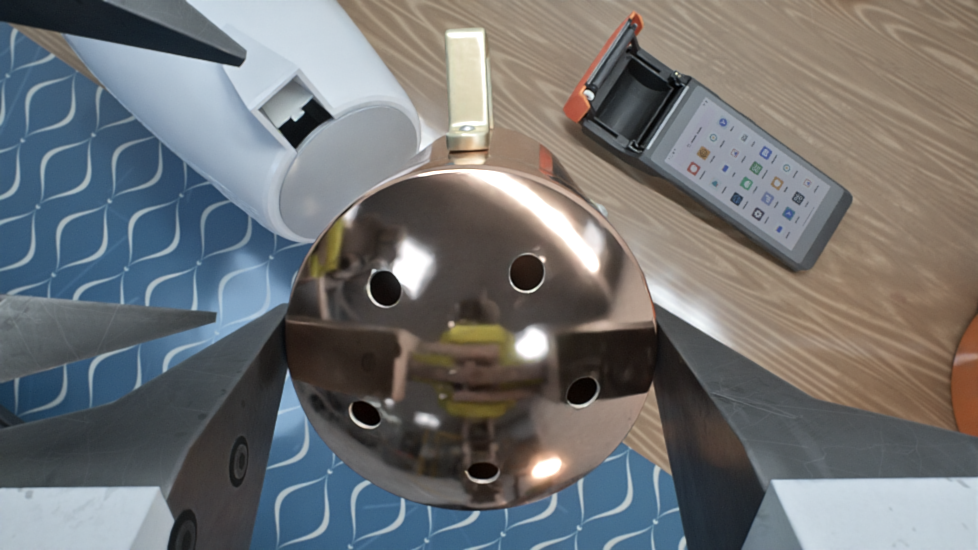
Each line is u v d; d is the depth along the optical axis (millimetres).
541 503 495
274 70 302
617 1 543
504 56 538
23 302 116
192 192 526
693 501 110
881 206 521
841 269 515
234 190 352
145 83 354
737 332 509
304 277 124
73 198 526
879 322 510
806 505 79
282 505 496
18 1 130
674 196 523
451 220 116
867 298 512
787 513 78
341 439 131
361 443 129
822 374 505
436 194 118
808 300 512
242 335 122
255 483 114
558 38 539
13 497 77
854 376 505
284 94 320
